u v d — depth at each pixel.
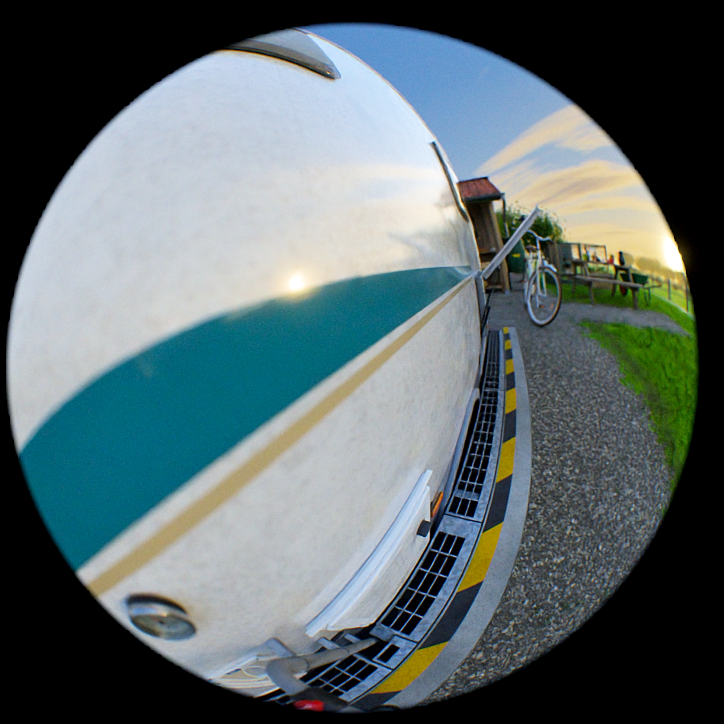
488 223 3.536
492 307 2.865
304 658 0.065
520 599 0.182
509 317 2.241
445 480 0.622
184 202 0.072
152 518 0.062
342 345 0.189
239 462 0.116
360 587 0.212
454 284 0.573
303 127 0.121
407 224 0.305
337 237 0.177
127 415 0.063
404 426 0.302
